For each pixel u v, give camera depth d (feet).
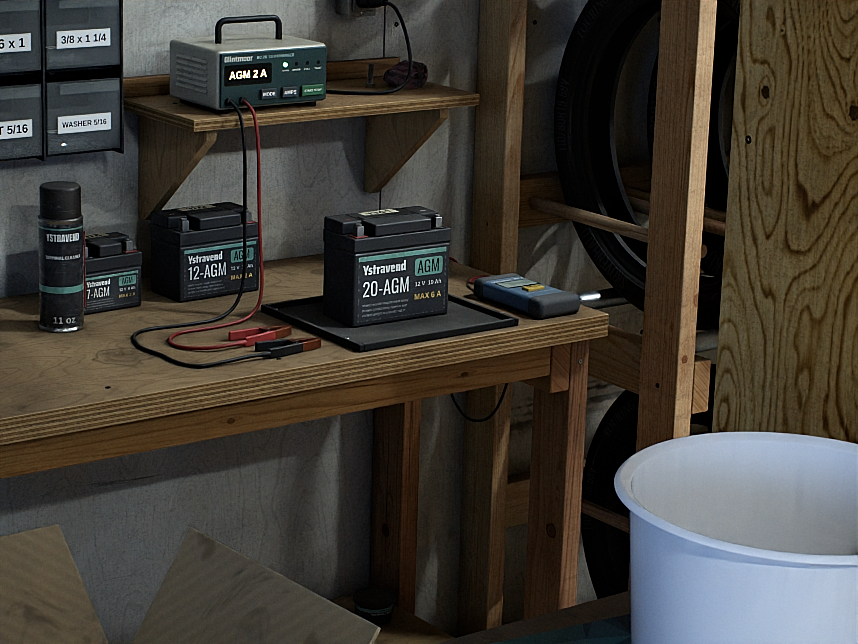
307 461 12.700
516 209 12.823
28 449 9.563
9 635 5.420
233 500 12.447
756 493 6.127
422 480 13.253
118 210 11.577
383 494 12.909
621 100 13.524
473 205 12.981
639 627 5.693
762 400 7.185
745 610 5.384
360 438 12.896
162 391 9.784
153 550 12.197
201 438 10.095
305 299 11.262
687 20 11.324
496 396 13.057
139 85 11.402
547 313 11.153
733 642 5.426
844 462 6.054
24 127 10.746
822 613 5.350
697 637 5.482
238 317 11.024
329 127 12.265
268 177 12.096
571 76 12.810
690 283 11.648
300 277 11.858
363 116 12.387
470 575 13.491
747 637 5.405
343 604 12.927
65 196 10.488
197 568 5.469
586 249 12.907
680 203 11.546
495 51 12.625
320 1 12.041
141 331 10.678
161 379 9.950
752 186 7.094
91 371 10.039
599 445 13.554
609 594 13.640
